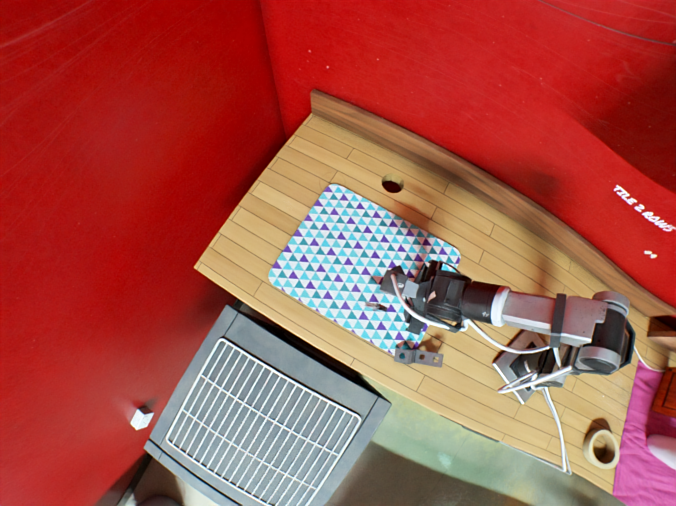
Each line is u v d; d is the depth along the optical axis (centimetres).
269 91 86.2
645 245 54.1
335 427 70.1
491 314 40.7
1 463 51.6
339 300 71.6
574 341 32.6
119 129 47.3
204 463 66.1
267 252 75.2
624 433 60.2
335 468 67.2
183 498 125.8
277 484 65.4
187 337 119.1
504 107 54.0
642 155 39.8
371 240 76.0
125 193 57.5
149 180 62.7
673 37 28.3
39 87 29.9
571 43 33.5
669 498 56.3
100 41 33.2
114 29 33.9
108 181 51.2
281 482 65.2
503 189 71.9
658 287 60.9
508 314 39.4
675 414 57.9
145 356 93.7
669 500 56.2
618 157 43.5
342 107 78.5
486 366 67.6
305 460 67.3
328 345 69.0
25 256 38.3
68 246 47.4
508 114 54.9
